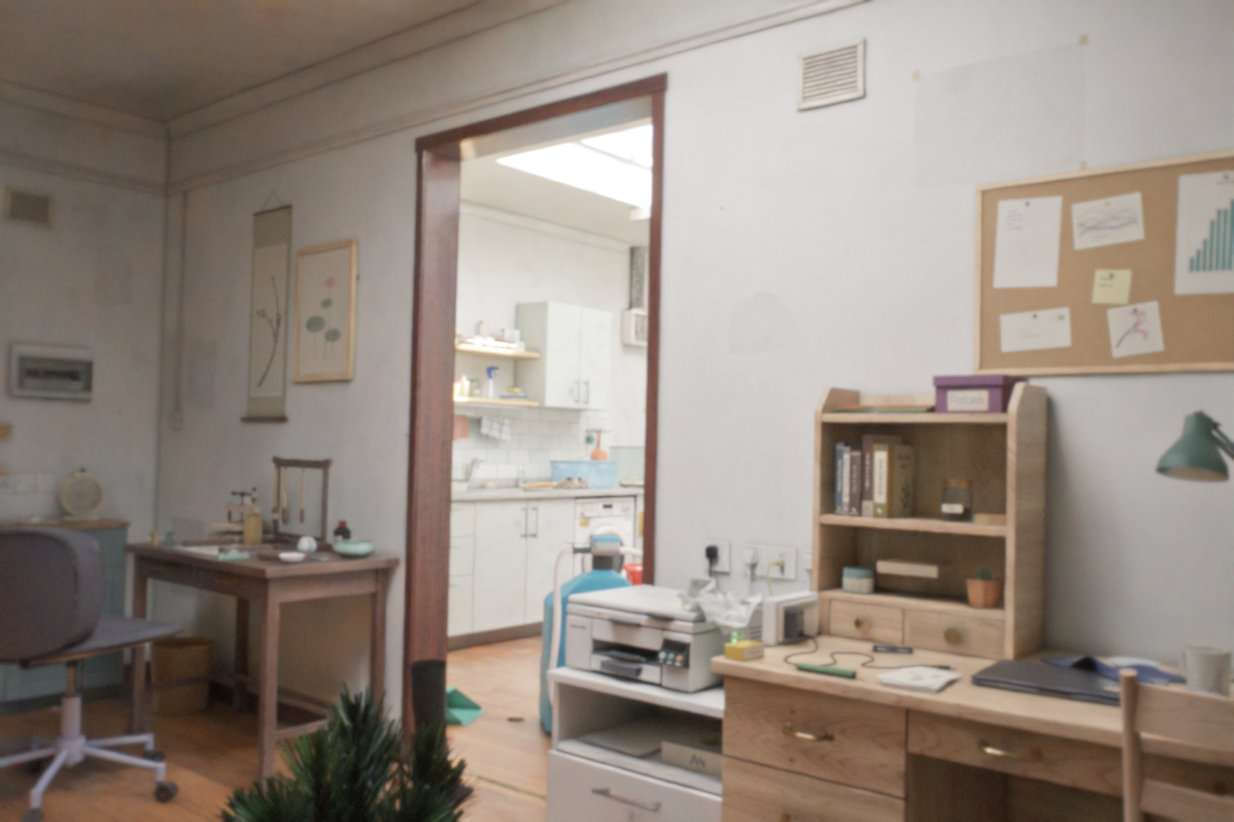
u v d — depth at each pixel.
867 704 2.011
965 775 2.189
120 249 4.979
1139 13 2.308
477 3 3.630
